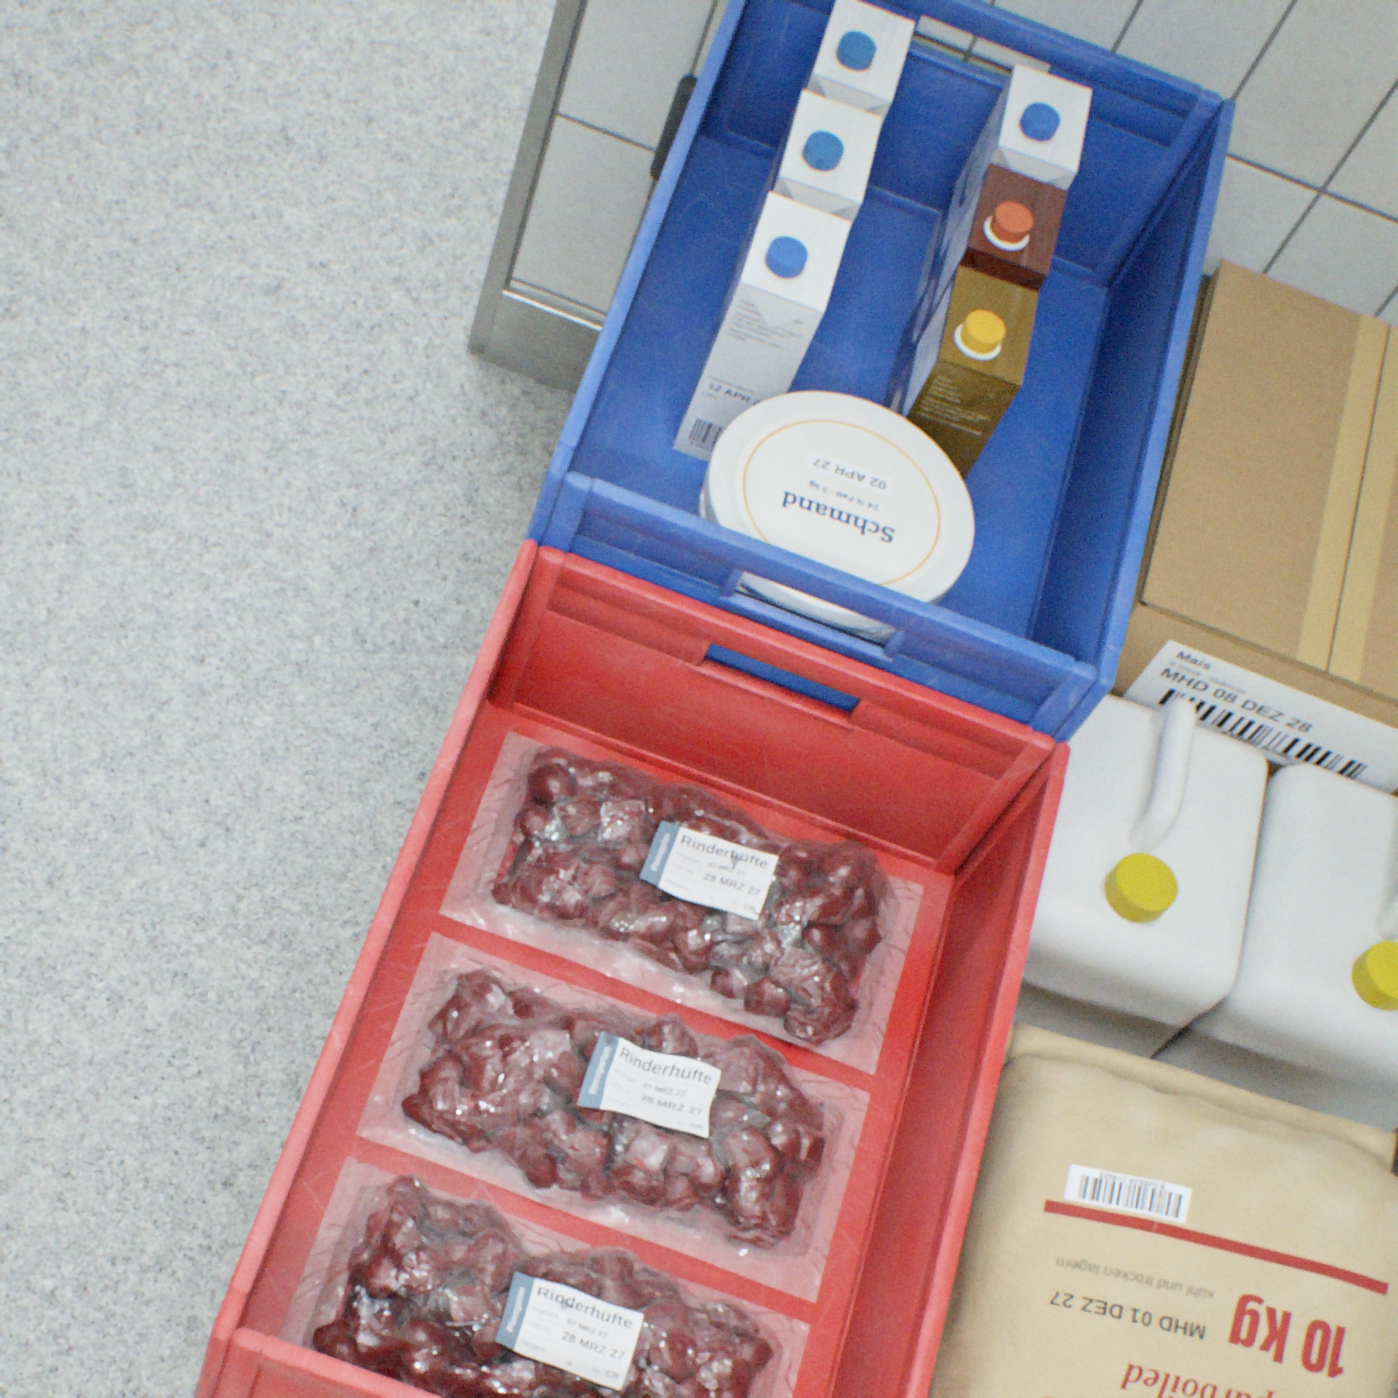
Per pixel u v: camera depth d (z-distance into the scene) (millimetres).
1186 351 1808
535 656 1572
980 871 1578
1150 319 1690
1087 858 1598
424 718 2037
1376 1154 1475
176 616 2031
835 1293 1491
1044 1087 1413
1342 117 1738
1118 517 1558
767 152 1873
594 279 2111
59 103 2267
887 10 1726
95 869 1906
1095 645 1490
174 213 2235
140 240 2211
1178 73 1747
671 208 1817
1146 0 1702
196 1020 1865
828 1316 1483
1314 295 1813
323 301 2224
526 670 1589
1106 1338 1342
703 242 1824
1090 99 1742
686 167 1839
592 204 2033
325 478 2131
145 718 1979
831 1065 1565
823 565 1439
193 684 2004
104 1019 1849
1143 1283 1351
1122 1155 1371
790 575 1443
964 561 1544
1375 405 1774
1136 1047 1689
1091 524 1634
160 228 2223
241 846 1943
